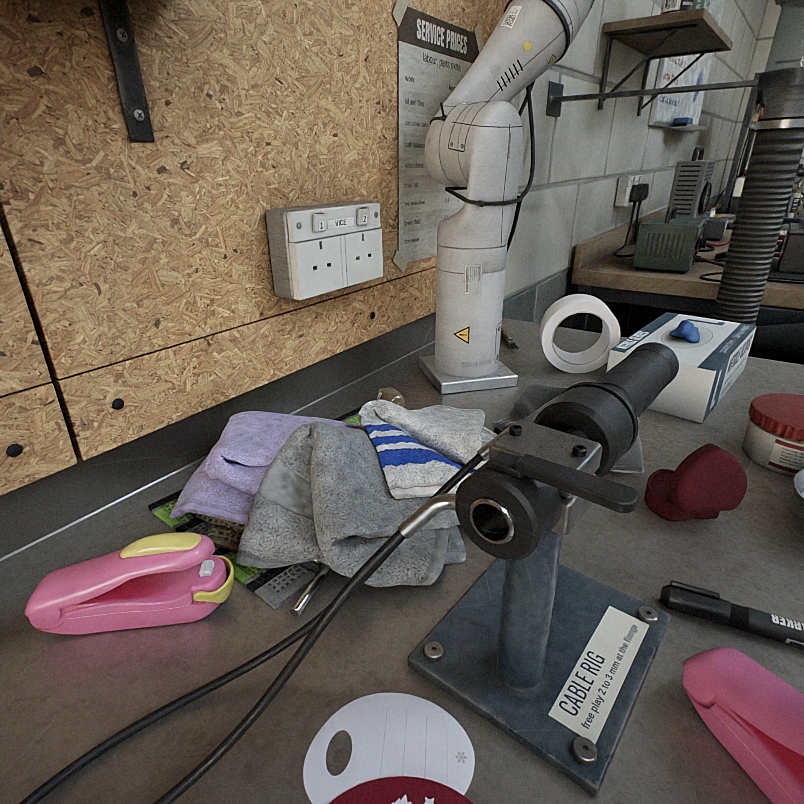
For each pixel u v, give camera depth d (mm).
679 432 618
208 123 472
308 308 626
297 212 529
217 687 320
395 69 656
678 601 371
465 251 661
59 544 448
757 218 994
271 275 569
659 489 484
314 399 698
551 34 650
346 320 689
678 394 643
